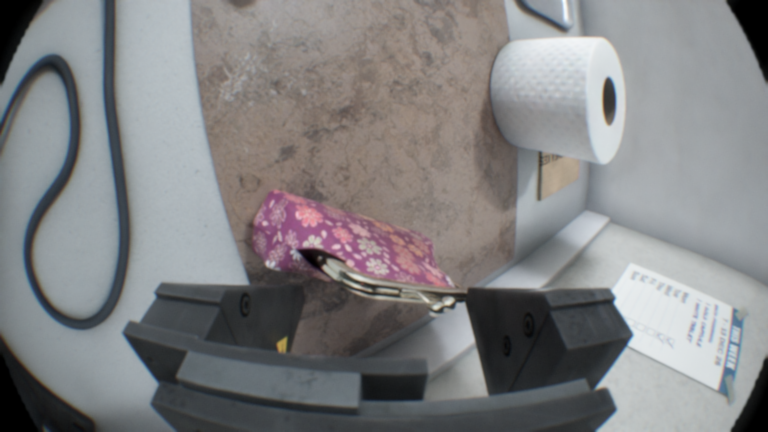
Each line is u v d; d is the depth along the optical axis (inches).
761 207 6.80
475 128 10.50
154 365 2.57
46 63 2.79
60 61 3.11
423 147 9.43
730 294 8.11
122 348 5.69
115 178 4.86
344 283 5.19
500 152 11.61
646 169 14.28
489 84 10.37
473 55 9.61
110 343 5.46
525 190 13.43
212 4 5.08
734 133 7.94
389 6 7.47
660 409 5.74
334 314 9.22
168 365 2.52
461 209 11.12
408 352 10.55
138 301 5.86
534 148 10.95
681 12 7.95
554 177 14.51
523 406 1.97
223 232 6.85
